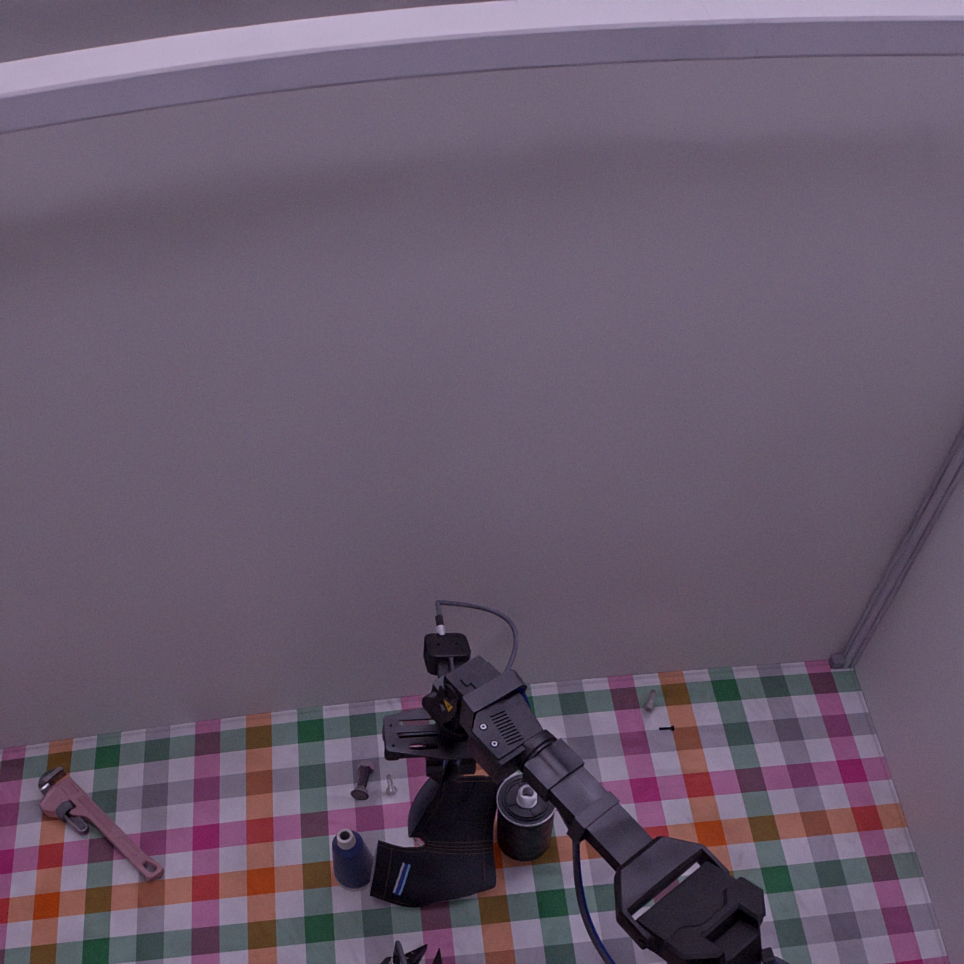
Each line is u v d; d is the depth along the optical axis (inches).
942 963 47.17
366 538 42.29
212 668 50.08
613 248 29.73
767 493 41.56
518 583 46.32
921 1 13.70
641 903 31.05
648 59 13.95
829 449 39.13
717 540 44.41
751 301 31.97
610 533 43.46
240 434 35.85
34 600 43.16
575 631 50.41
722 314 32.47
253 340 31.87
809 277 31.08
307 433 36.23
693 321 32.71
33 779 53.59
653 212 28.54
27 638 45.65
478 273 30.30
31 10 21.28
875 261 30.50
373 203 27.54
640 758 52.51
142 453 36.03
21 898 50.59
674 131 26.01
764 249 29.98
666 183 27.60
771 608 49.77
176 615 45.68
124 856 51.33
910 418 37.55
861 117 25.76
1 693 49.54
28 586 42.20
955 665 43.19
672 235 29.37
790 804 51.08
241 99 24.08
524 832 46.60
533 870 50.07
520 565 45.07
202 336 31.42
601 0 13.84
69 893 50.59
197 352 32.02
